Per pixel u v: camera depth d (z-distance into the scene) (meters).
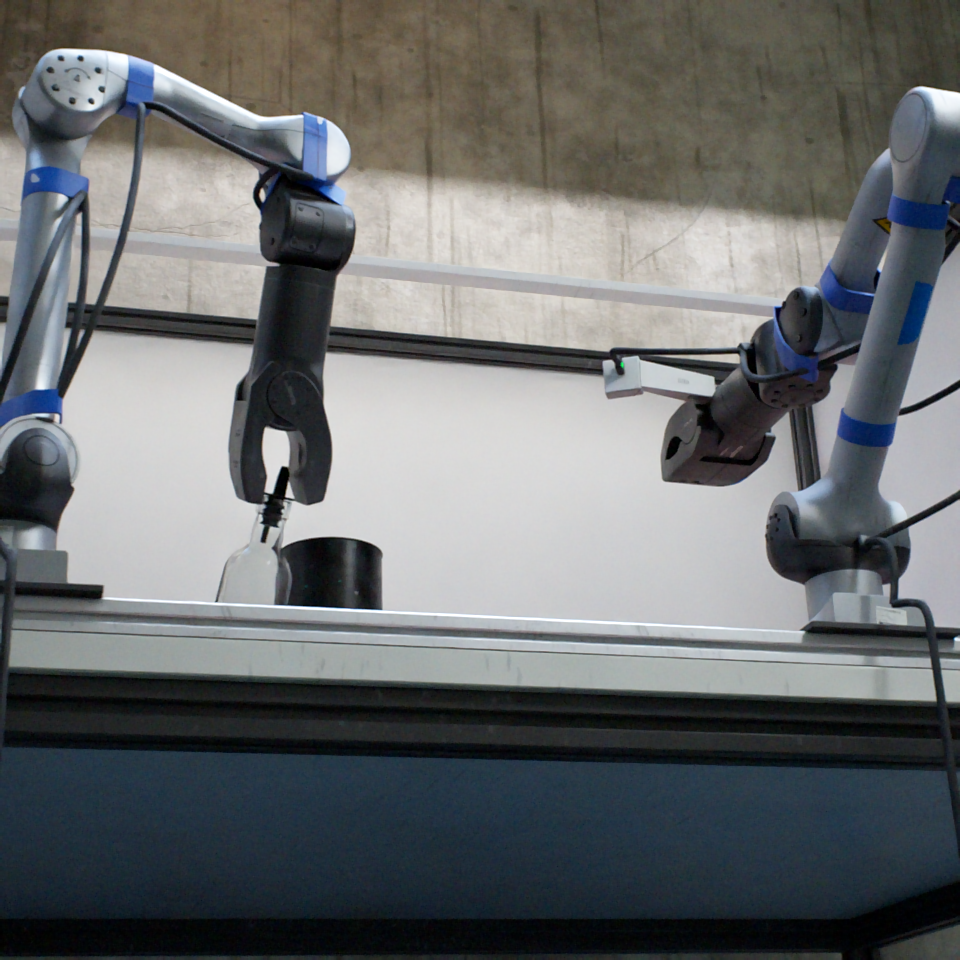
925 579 2.419
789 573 1.434
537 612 2.573
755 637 1.341
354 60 3.196
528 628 1.292
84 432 2.493
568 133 3.255
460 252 3.087
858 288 1.468
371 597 1.590
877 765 1.354
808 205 3.333
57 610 1.202
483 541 2.596
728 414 1.634
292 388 1.482
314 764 1.455
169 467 2.507
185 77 3.087
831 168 3.385
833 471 1.434
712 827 1.783
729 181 3.307
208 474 2.519
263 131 1.506
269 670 1.212
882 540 1.388
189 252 2.420
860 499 1.429
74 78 1.399
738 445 1.668
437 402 2.669
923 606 1.325
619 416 2.748
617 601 2.616
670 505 2.708
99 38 3.073
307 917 2.243
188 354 2.587
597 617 2.597
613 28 3.385
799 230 3.303
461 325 3.027
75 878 1.911
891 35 3.568
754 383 1.593
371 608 1.585
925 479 2.438
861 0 3.586
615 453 2.719
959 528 2.338
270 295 1.495
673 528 2.693
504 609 2.561
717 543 2.704
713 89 3.388
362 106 3.159
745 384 1.594
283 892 2.053
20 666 1.167
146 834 1.701
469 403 2.684
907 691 1.344
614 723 1.288
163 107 1.428
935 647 1.307
